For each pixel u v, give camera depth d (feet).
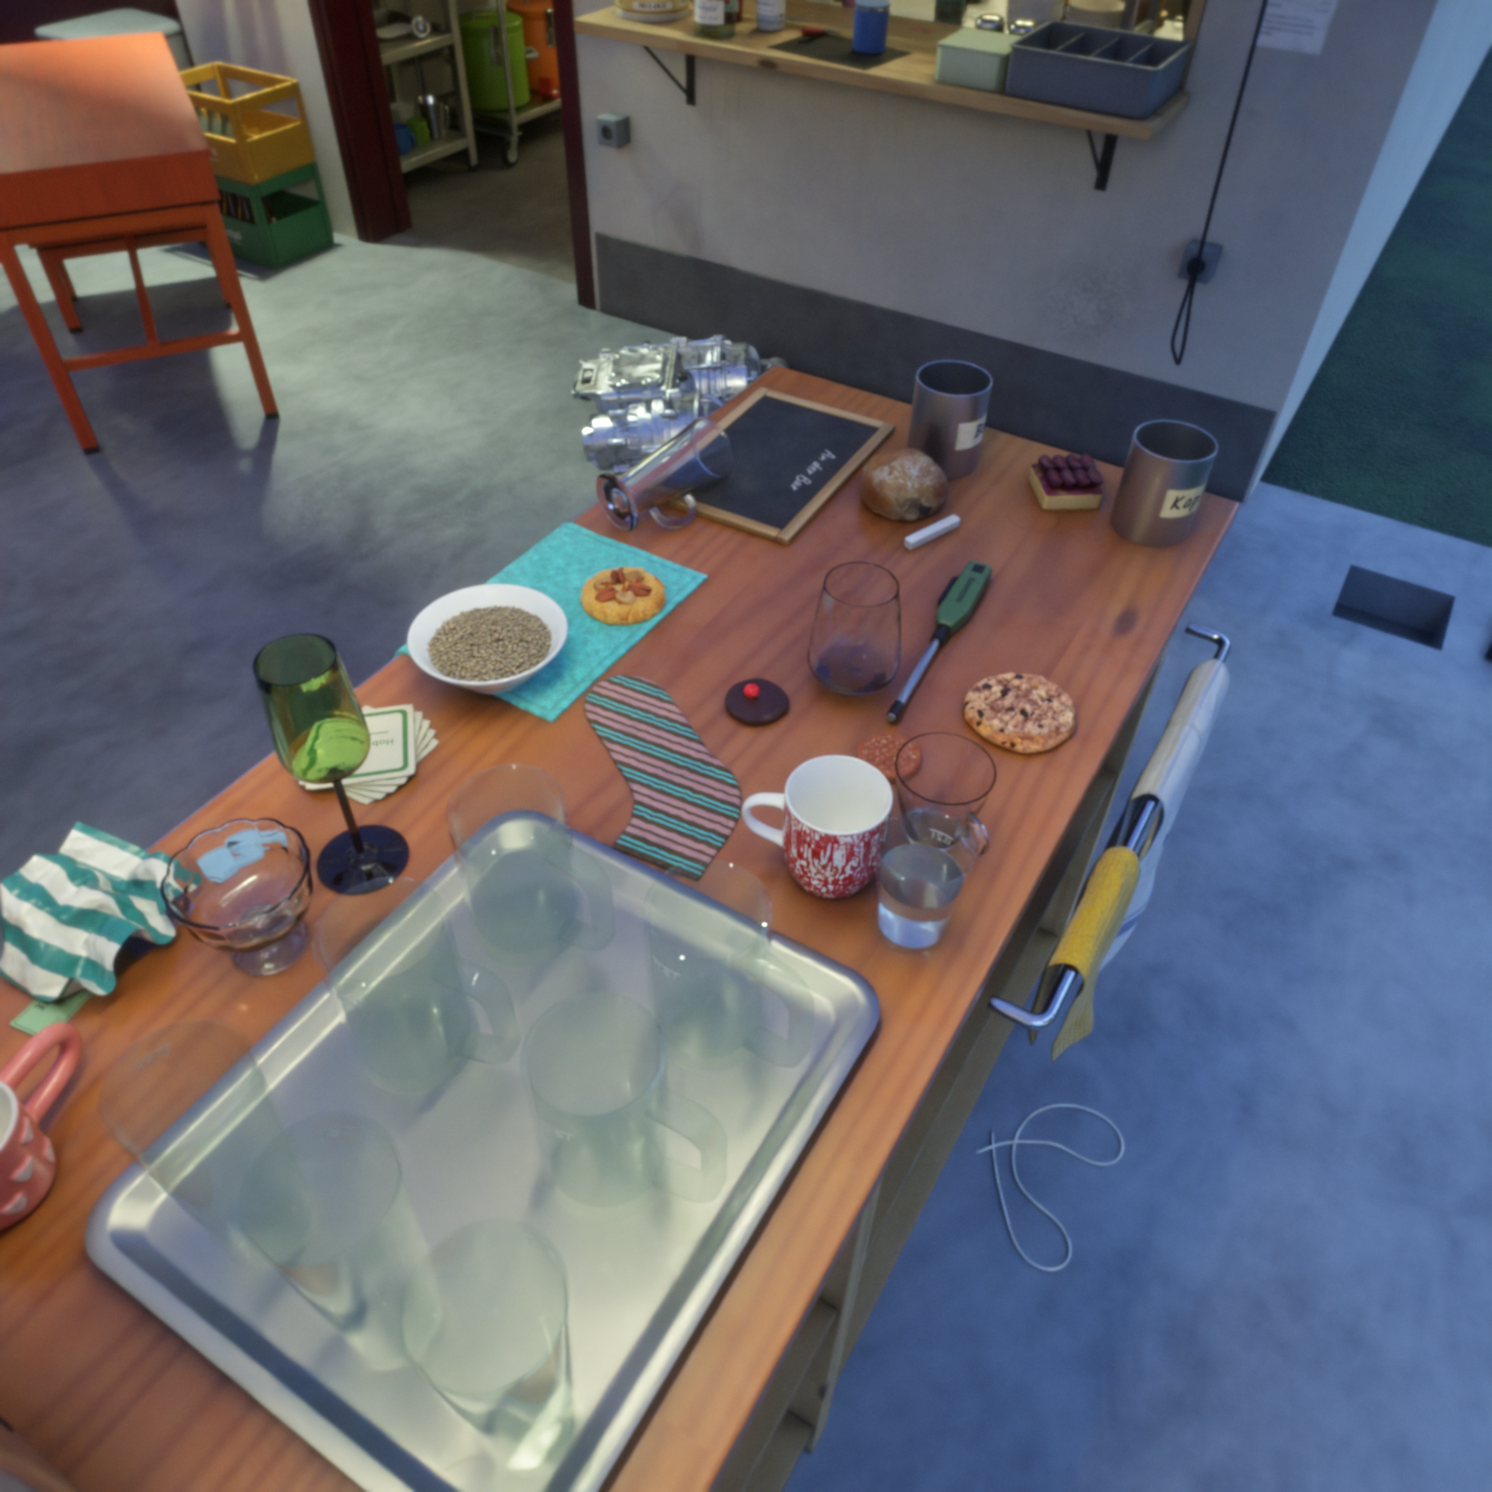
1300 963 6.671
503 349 12.086
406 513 9.842
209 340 10.269
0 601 8.866
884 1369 5.073
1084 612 3.957
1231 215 8.912
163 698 8.111
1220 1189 5.690
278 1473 2.080
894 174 10.119
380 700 3.568
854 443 4.708
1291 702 8.308
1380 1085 6.117
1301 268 8.877
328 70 12.746
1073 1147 5.834
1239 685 8.432
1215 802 7.580
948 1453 4.844
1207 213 8.992
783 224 10.981
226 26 13.192
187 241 12.059
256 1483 2.069
